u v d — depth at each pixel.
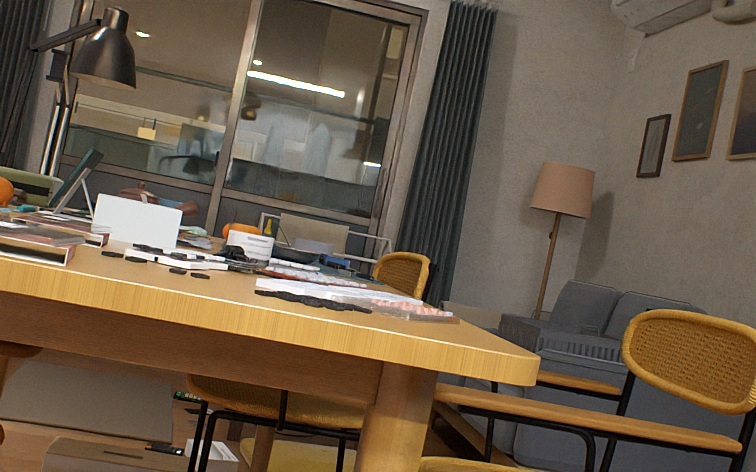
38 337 0.891
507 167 4.847
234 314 0.827
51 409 3.210
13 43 4.345
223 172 4.651
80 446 2.389
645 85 4.528
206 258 1.184
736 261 3.425
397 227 4.764
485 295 4.848
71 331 0.895
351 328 0.844
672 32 4.352
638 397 2.992
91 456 2.321
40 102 4.470
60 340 0.894
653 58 4.501
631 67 4.721
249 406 1.858
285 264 1.458
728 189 3.582
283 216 4.292
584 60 4.896
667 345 1.705
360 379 0.941
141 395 3.723
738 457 1.382
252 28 4.654
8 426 2.914
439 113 4.662
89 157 1.728
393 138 4.783
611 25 4.914
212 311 0.824
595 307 3.832
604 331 3.762
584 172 4.490
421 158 4.675
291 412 1.872
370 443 0.937
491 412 1.291
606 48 4.914
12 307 0.886
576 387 1.755
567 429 1.306
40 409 3.179
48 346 0.892
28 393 3.368
